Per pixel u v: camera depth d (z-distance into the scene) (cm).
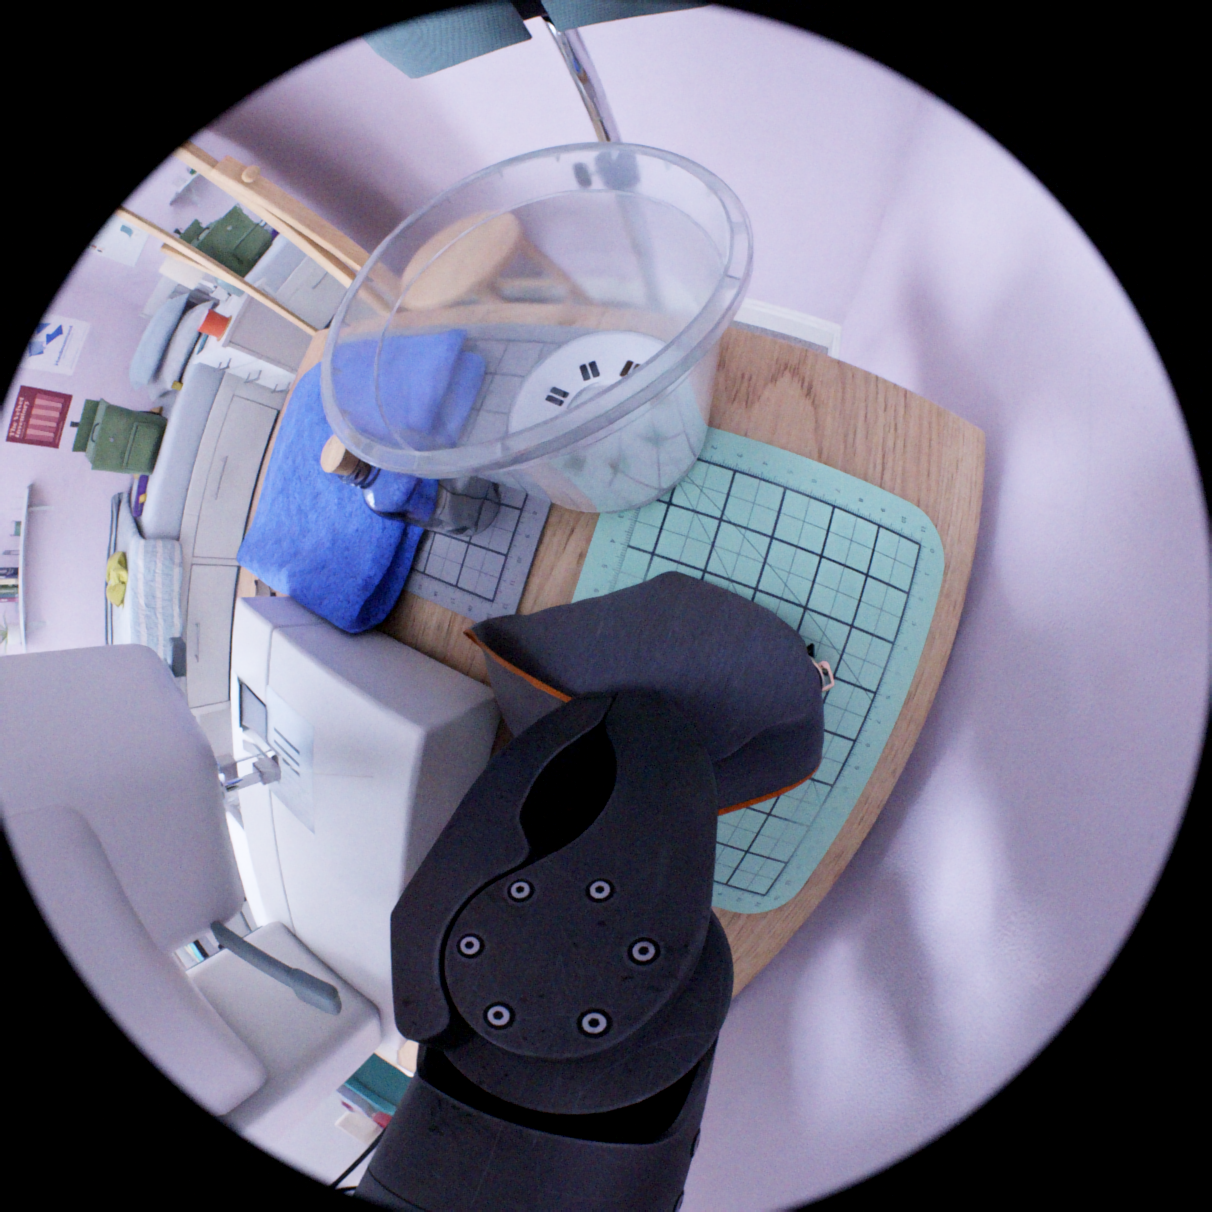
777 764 16.6
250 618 17.6
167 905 5.5
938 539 14.7
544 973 5.0
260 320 75.8
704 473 18.0
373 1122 26.2
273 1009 12.5
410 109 24.3
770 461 17.1
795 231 45.7
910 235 22.6
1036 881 5.3
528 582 21.0
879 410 15.4
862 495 15.9
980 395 15.5
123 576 89.1
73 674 5.4
